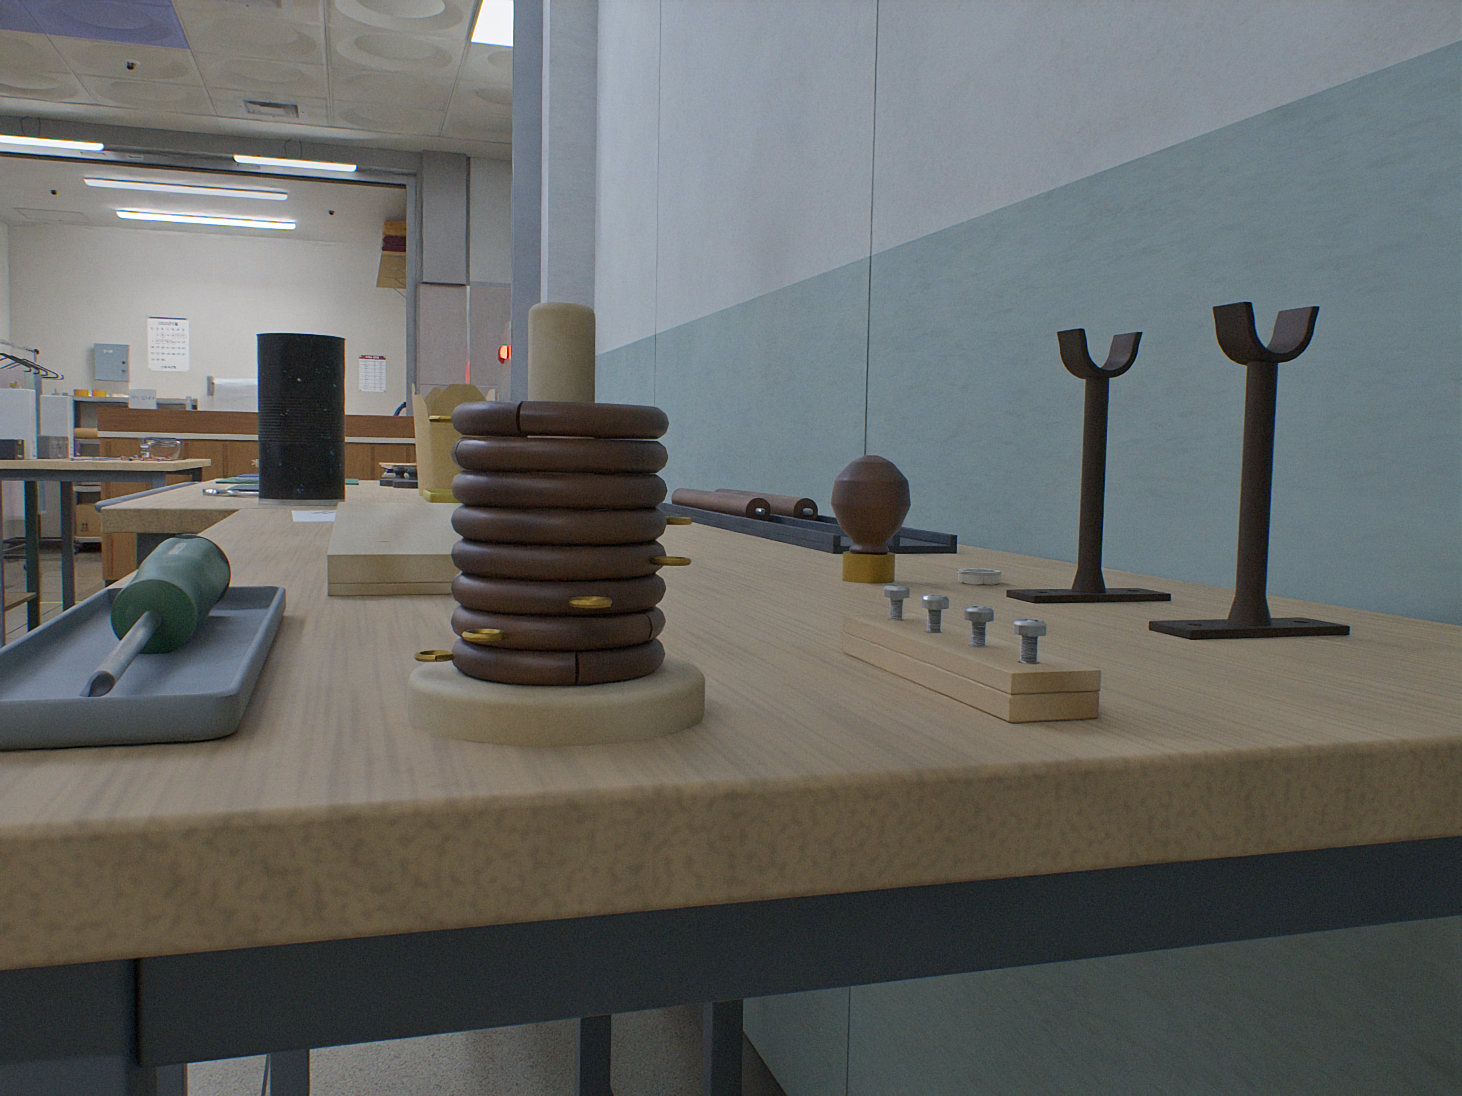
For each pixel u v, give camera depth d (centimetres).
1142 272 80.7
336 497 147.8
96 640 42.4
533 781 26.7
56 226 948.1
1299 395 67.4
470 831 25.3
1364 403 63.1
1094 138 85.9
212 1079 165.9
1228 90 72.8
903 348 115.6
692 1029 183.1
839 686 38.4
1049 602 61.7
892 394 118.0
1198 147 75.4
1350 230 63.9
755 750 29.9
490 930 29.5
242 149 729.0
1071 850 29.6
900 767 28.5
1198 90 75.3
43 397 476.9
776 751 29.8
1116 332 83.5
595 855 26.2
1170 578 78.1
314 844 24.4
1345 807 32.0
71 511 512.5
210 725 29.4
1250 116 71.0
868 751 30.0
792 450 144.8
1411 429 60.3
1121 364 62.5
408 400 775.4
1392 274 61.4
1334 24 64.9
